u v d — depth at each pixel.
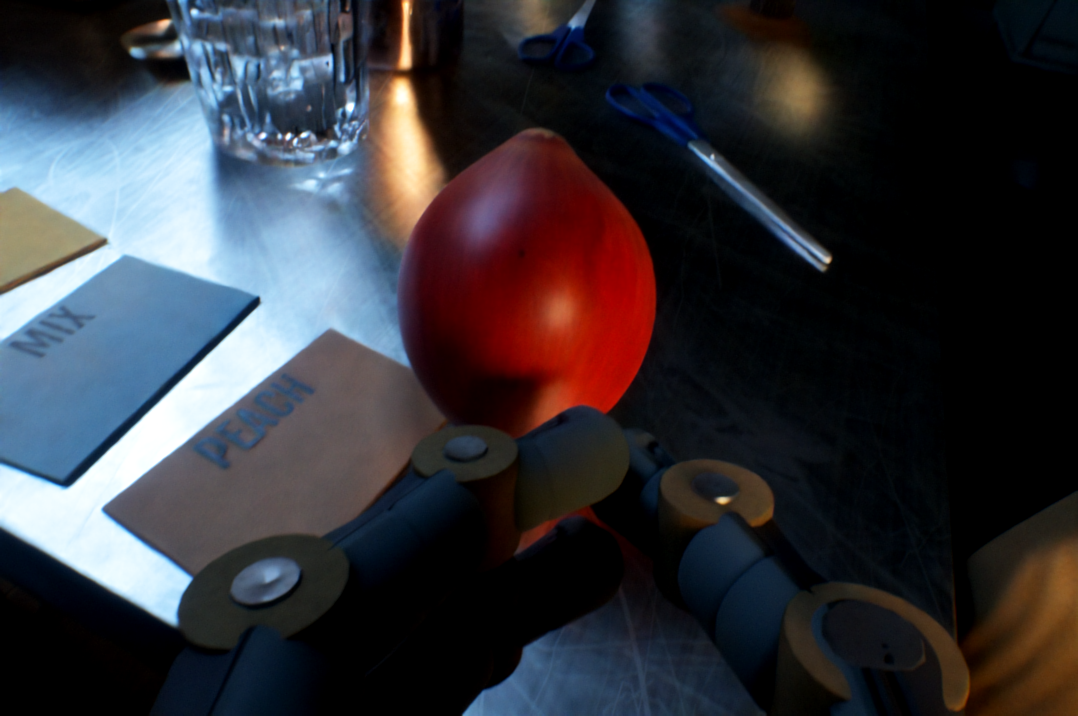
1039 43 1.159
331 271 0.238
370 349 0.209
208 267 0.232
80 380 0.187
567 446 0.087
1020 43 1.174
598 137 0.343
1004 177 1.719
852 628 0.065
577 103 0.371
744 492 0.090
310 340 0.212
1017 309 1.857
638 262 0.160
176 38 0.363
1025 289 1.454
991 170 1.722
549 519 0.088
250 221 0.255
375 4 0.346
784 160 0.348
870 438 0.208
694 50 0.459
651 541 0.093
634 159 0.329
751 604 0.073
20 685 0.734
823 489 0.191
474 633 0.082
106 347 0.197
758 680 0.070
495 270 0.147
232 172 0.279
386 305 0.228
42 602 0.824
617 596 0.160
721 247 0.279
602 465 0.088
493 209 0.152
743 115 0.385
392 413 0.191
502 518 0.081
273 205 0.265
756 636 0.071
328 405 0.191
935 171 1.776
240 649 0.052
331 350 0.207
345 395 0.194
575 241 0.150
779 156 0.351
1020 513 1.326
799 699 0.063
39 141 0.279
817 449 0.202
